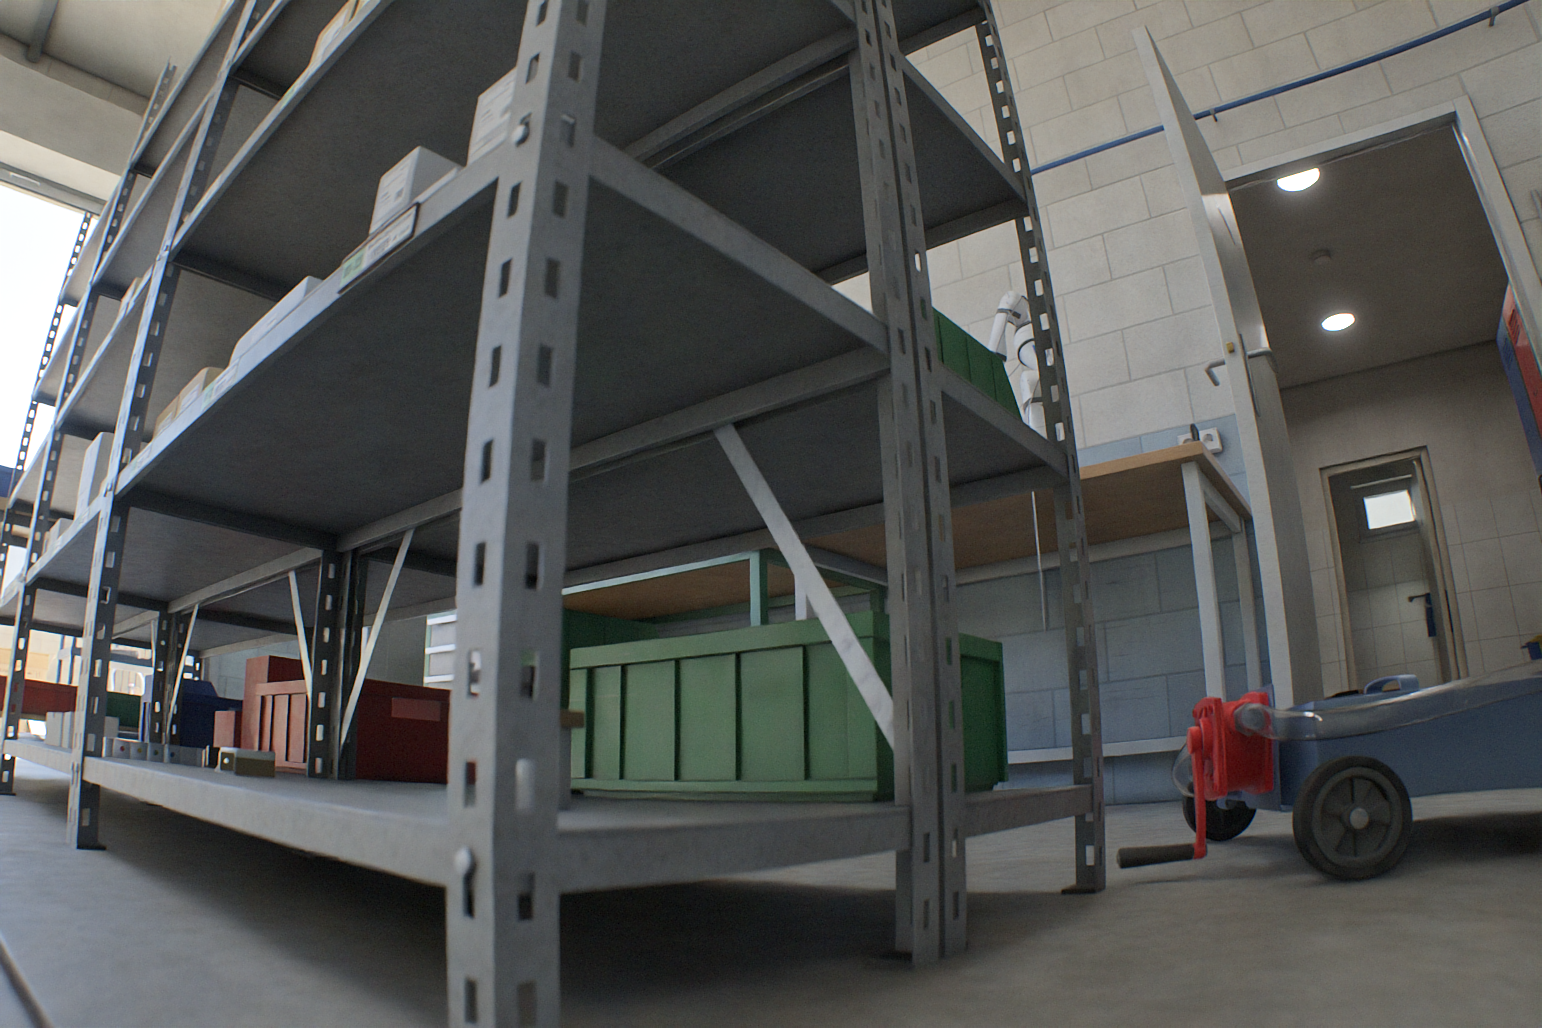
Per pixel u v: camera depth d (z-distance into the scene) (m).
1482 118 2.275
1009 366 3.321
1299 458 5.914
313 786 0.822
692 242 0.625
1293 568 2.006
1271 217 4.039
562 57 0.500
